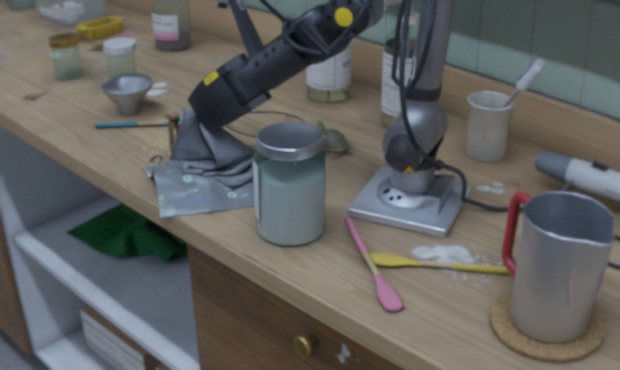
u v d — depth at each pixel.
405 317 0.967
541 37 1.331
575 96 1.323
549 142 1.376
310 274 1.050
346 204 1.212
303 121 1.474
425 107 1.110
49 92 1.624
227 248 1.109
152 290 1.723
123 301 1.686
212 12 1.915
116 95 1.461
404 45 0.955
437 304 0.989
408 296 1.005
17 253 1.936
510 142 1.405
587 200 0.908
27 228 1.935
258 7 1.818
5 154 1.819
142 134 1.435
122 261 1.822
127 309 1.662
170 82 1.662
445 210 1.166
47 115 1.518
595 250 0.823
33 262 1.982
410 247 1.106
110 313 1.648
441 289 1.018
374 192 1.215
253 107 1.206
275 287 1.059
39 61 1.799
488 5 1.385
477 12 1.407
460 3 1.426
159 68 1.738
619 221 1.160
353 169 1.312
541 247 0.852
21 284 1.975
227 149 1.273
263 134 1.080
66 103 1.569
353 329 0.973
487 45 1.418
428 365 0.898
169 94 1.603
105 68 1.745
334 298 1.003
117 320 1.628
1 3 2.283
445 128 1.177
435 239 1.123
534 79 1.257
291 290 1.036
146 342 1.567
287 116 1.502
